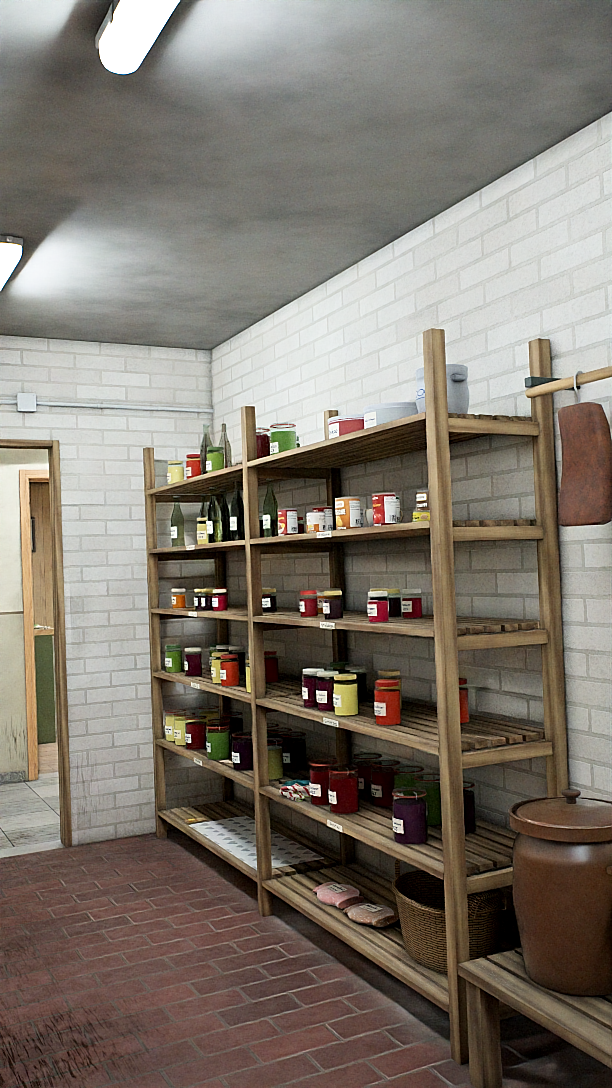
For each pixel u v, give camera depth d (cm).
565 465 250.1
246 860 396.4
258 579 373.9
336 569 389.7
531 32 216.1
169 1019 288.7
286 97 241.9
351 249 360.8
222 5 201.4
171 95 238.8
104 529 489.3
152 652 485.7
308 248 357.8
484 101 247.9
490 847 282.5
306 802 344.3
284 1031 278.7
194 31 210.7
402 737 278.8
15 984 317.5
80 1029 284.5
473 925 275.9
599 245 261.4
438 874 263.1
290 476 382.9
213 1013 291.6
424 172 291.8
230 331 478.9
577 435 245.0
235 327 471.3
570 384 248.0
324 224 333.2
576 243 269.2
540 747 273.3
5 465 633.3
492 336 303.4
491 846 283.5
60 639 476.2
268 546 377.5
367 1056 262.8
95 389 489.7
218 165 281.2
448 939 259.6
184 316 447.3
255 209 316.9
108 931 361.4
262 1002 297.7
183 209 314.5
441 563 258.8
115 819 486.8
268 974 318.0
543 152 280.3
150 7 186.8
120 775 488.8
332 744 405.4
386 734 285.7
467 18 209.6
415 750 348.7
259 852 371.6
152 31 195.2
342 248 359.2
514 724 293.6
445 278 325.1
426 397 262.7
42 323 450.4
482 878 262.6
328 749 408.7
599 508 238.8
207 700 511.4
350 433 300.5
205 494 475.2
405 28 212.6
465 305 315.6
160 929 361.5
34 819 531.4
